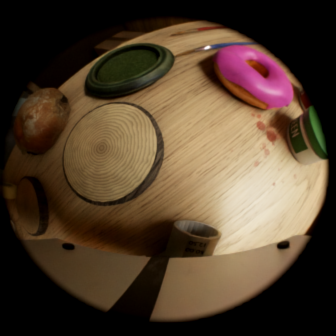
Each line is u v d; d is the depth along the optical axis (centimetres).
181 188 12.3
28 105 9.7
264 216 10.8
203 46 14.9
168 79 14.3
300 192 10.4
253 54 10.0
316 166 10.3
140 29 65.2
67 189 13.7
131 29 70.3
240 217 11.2
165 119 13.4
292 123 10.3
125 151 11.7
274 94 9.0
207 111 13.1
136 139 11.7
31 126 10.3
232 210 11.4
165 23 47.3
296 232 9.7
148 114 12.1
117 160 11.7
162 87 14.1
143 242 11.9
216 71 12.2
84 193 11.6
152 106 13.9
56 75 69.3
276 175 11.2
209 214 11.6
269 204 10.9
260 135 12.0
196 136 12.8
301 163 10.5
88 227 12.7
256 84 9.2
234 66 9.8
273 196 11.0
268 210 10.8
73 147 12.5
